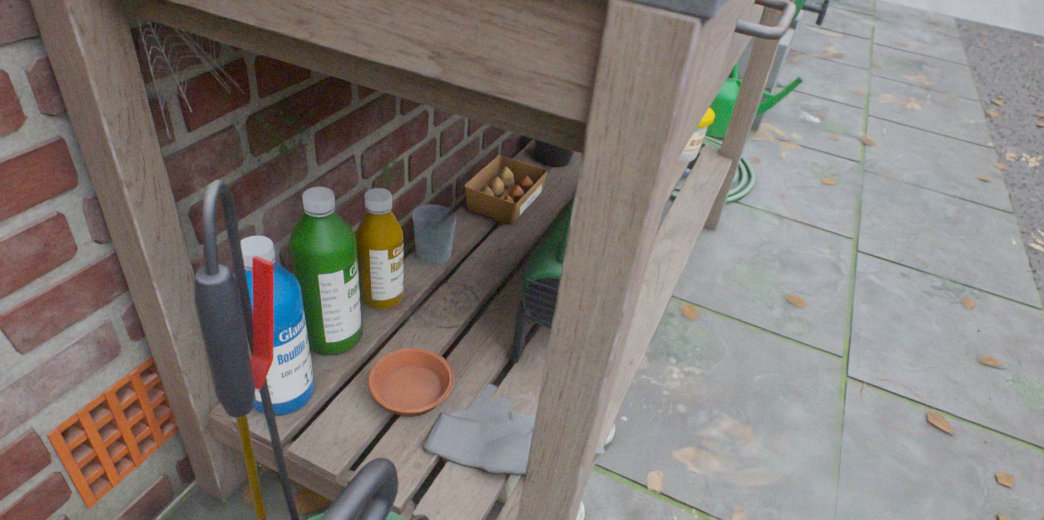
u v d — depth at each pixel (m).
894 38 3.283
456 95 0.470
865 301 1.514
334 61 0.501
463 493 0.783
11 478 0.689
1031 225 1.896
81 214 0.665
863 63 2.909
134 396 0.813
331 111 0.979
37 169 0.606
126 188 0.629
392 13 0.413
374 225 0.933
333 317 0.888
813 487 1.090
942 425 1.227
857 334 1.417
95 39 0.552
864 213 1.840
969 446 1.198
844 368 1.334
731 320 1.417
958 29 3.579
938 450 1.182
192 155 0.766
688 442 1.138
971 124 2.471
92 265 0.694
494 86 0.410
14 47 0.556
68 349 0.701
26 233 0.617
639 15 0.337
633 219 0.403
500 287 1.409
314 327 0.898
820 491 1.085
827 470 1.121
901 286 1.578
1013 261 1.724
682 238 1.266
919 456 1.166
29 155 0.595
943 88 2.762
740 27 0.506
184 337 0.768
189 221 0.801
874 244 1.716
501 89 0.409
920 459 1.161
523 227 1.238
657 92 0.354
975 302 1.558
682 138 0.437
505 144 1.675
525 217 1.265
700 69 0.381
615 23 0.344
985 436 1.222
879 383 1.303
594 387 0.496
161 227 0.683
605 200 0.404
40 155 0.604
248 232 0.903
